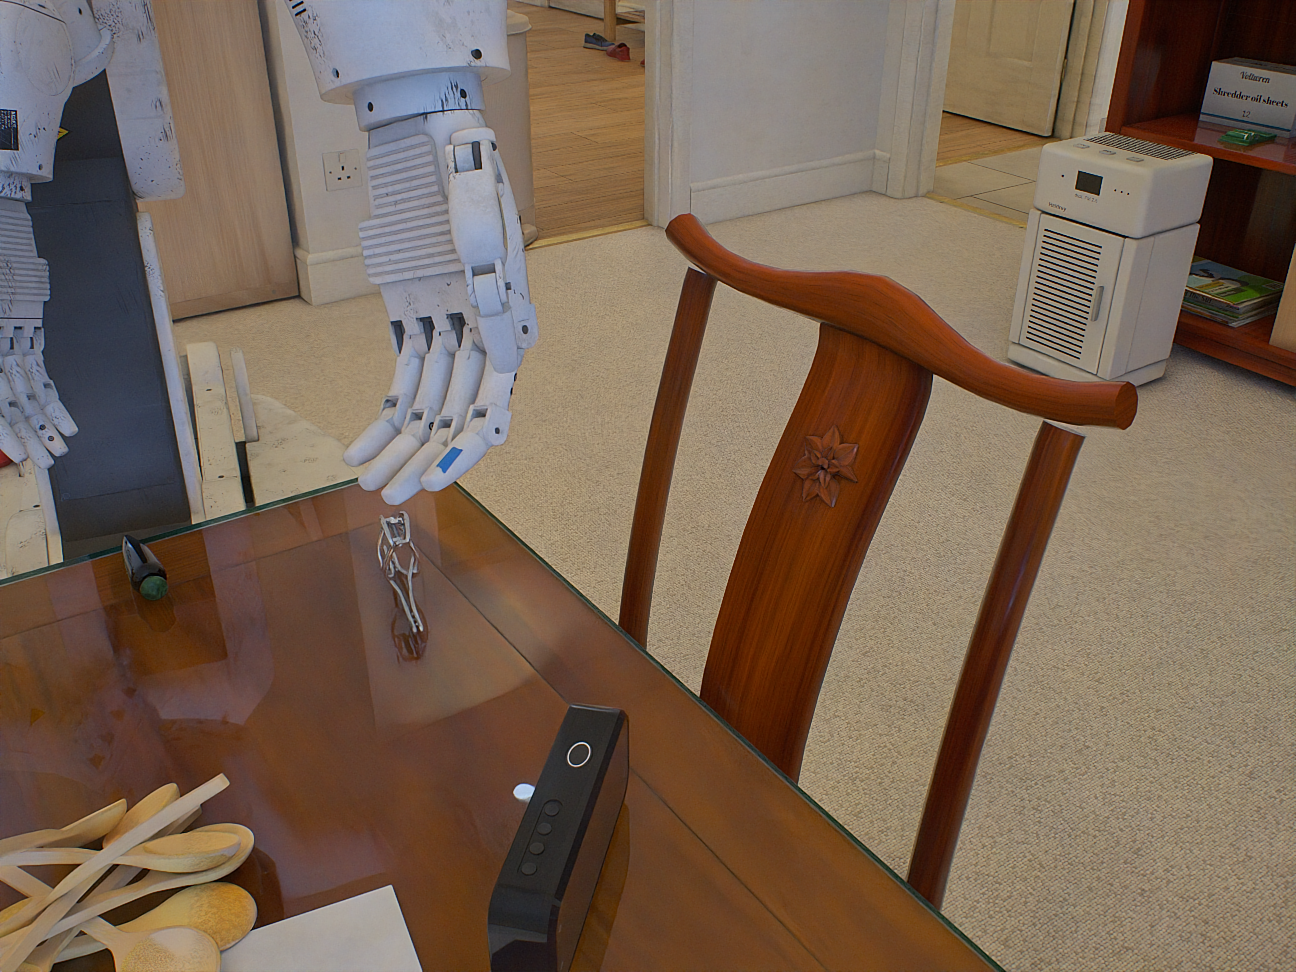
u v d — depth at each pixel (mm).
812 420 804
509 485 2076
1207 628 1722
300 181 2696
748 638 837
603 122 4486
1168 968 1215
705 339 2653
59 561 1037
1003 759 1482
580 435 2243
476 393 512
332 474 1323
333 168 2717
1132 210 2200
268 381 2447
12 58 723
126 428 1055
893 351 744
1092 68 4105
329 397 2382
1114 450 2201
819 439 794
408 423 523
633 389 2422
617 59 5610
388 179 506
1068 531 1952
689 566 1856
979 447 2208
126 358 1051
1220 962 1222
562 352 2585
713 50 3182
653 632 1707
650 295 2891
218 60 2545
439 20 473
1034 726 1536
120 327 1048
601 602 1771
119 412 1052
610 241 3251
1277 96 2420
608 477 2102
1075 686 1606
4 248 765
